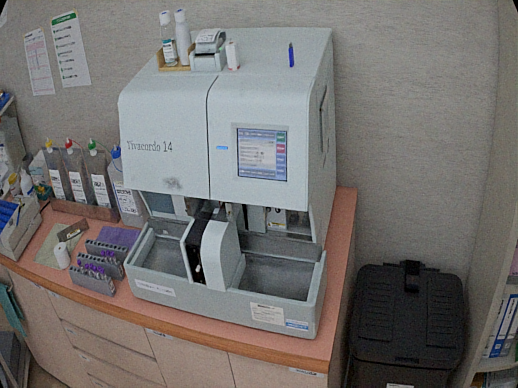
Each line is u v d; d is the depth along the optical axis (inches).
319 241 47.68
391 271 60.33
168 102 41.81
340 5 48.32
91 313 55.21
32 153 82.80
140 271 47.49
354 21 48.73
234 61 42.19
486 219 50.70
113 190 61.32
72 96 70.09
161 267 50.33
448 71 47.24
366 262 66.70
